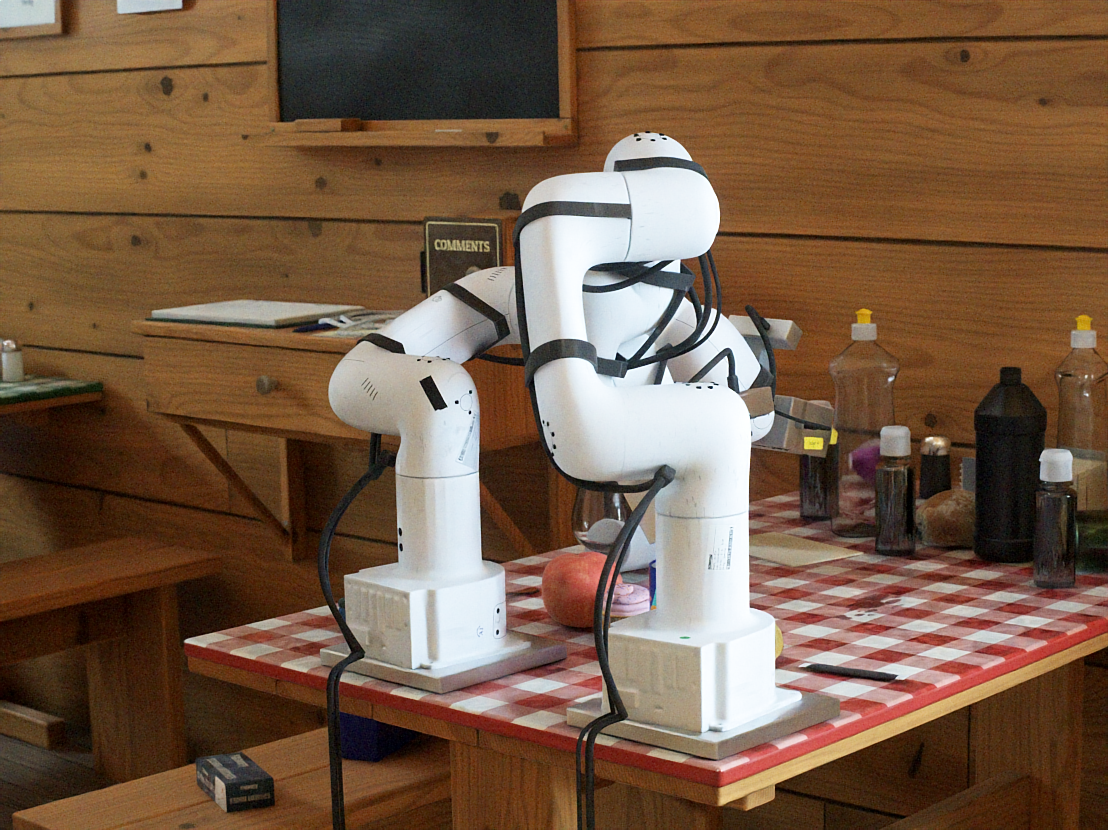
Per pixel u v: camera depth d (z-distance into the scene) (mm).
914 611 2343
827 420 2508
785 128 3203
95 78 4295
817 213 3184
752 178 3254
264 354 3534
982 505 2569
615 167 1978
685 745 1862
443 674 2072
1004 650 2170
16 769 4296
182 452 4245
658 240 1947
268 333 3519
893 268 3108
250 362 3560
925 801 3179
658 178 1954
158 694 4090
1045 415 2553
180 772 2792
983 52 2964
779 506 2942
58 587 3866
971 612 2330
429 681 2071
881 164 3099
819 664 2114
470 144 3517
